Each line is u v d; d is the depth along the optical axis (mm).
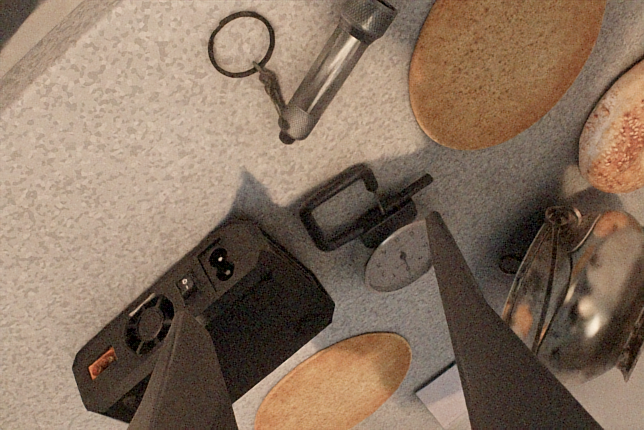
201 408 156
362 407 469
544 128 364
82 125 225
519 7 289
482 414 102
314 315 303
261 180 284
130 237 268
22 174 224
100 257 266
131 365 271
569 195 427
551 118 361
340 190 297
